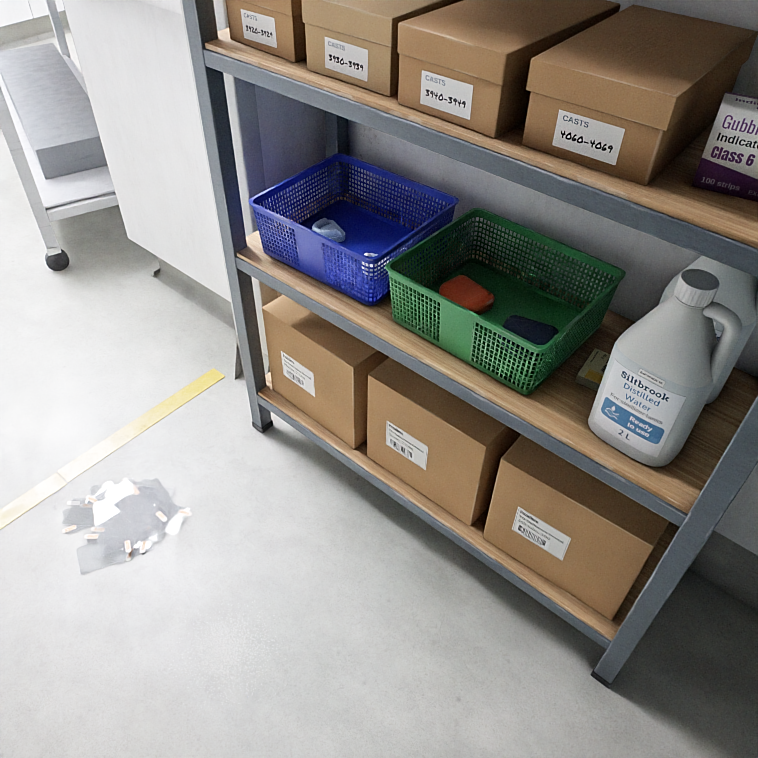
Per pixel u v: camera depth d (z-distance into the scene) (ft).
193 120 4.812
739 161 2.180
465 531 4.200
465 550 4.623
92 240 7.372
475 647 4.133
